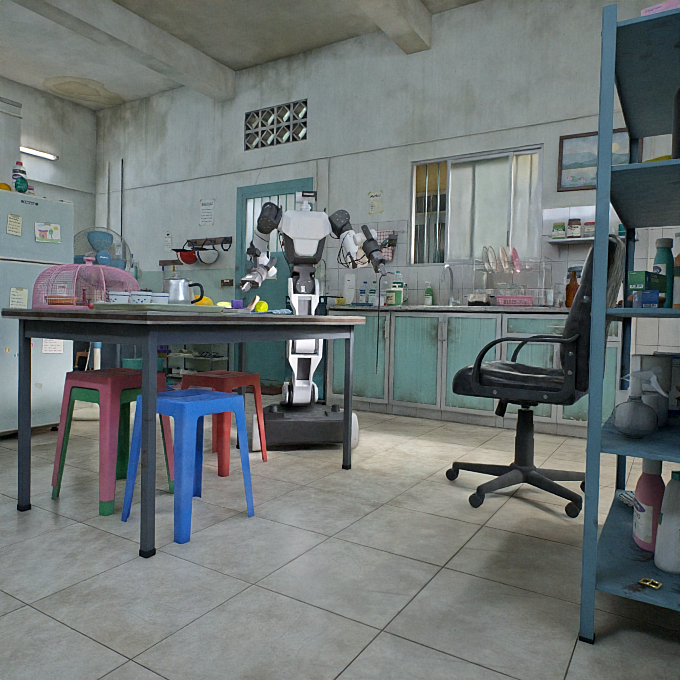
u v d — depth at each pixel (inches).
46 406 127.39
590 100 156.15
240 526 75.85
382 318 166.48
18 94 242.39
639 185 53.33
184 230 243.10
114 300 68.12
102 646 47.93
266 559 65.77
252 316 77.61
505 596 58.23
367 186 194.41
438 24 179.67
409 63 185.27
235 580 60.38
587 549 49.96
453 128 177.50
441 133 179.67
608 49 48.46
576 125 158.18
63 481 94.04
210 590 58.07
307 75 207.24
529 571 64.18
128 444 94.93
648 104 64.97
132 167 260.93
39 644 48.01
